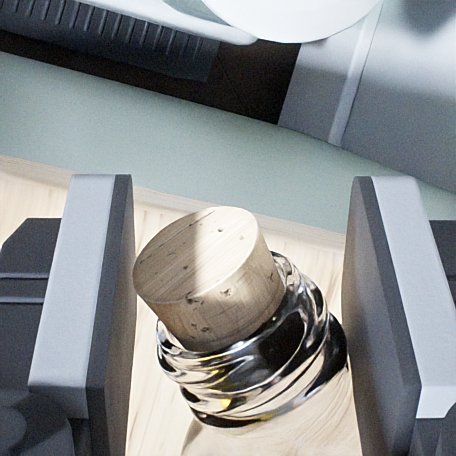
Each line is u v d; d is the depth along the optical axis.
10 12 0.881
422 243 0.101
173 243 0.109
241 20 0.608
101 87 0.716
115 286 0.095
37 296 0.099
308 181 0.458
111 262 0.098
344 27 0.635
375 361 0.099
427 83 0.797
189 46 0.950
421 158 0.784
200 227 0.109
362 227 0.108
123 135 0.419
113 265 0.097
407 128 0.811
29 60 0.807
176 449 0.197
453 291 0.101
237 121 0.791
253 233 0.104
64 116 0.427
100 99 0.592
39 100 0.469
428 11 0.817
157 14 0.781
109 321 0.090
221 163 0.422
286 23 0.616
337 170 0.582
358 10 0.633
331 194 0.429
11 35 0.893
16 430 0.076
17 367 0.091
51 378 0.084
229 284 0.100
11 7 0.880
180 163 0.377
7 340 0.094
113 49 0.924
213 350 0.106
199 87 0.970
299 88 0.976
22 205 0.174
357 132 0.885
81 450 0.083
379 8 0.885
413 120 0.805
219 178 0.365
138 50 0.933
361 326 0.108
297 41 0.627
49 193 0.176
